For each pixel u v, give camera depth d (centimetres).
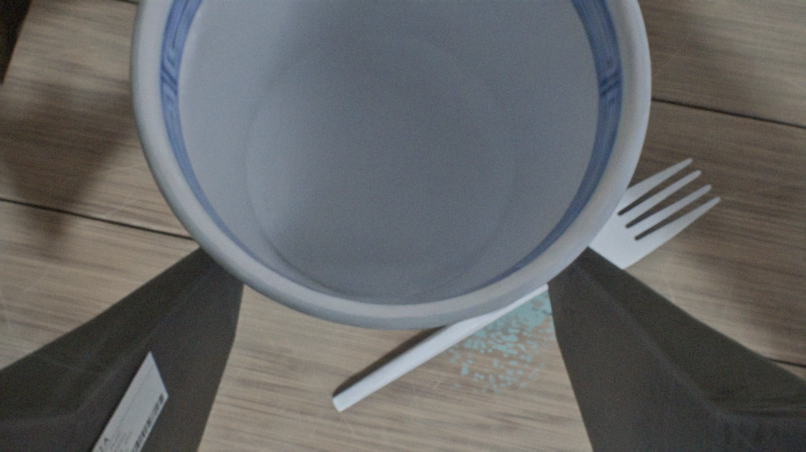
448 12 13.4
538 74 12.3
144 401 8.7
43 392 7.5
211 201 9.6
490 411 32.7
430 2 13.3
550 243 8.9
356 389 32.3
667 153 35.2
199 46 10.2
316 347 33.5
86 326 8.9
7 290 34.4
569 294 11.2
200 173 9.8
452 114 15.9
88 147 35.9
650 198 33.6
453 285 12.2
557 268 8.4
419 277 15.2
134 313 9.2
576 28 10.3
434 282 14.9
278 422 32.8
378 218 15.5
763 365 8.1
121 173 35.6
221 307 11.2
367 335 33.6
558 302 11.8
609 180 8.6
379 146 15.7
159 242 34.8
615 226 33.9
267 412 32.9
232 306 11.8
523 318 33.6
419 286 14.9
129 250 34.7
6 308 34.2
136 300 9.6
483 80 15.1
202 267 10.6
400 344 33.5
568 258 8.4
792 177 34.8
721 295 33.6
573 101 11.0
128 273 34.5
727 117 35.5
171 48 9.1
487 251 14.2
